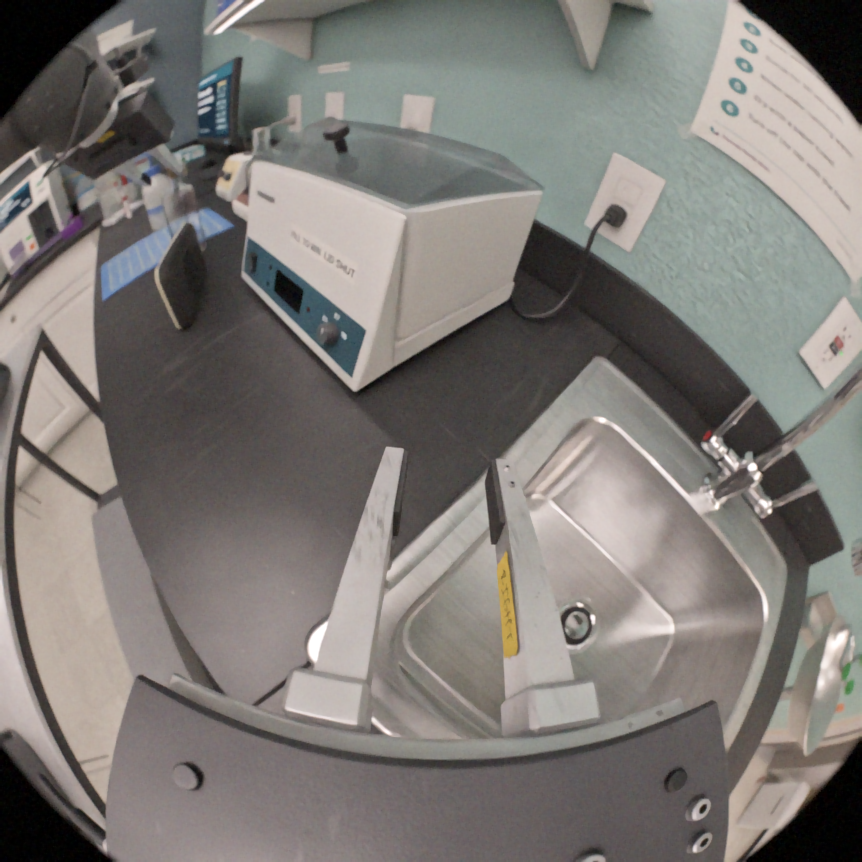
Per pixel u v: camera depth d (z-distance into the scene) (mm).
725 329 307
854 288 103
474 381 348
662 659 364
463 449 303
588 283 423
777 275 204
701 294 311
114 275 394
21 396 280
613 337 439
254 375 315
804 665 174
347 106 479
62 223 484
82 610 683
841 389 124
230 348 330
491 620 393
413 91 378
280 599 214
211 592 204
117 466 236
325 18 281
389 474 114
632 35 115
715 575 308
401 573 236
